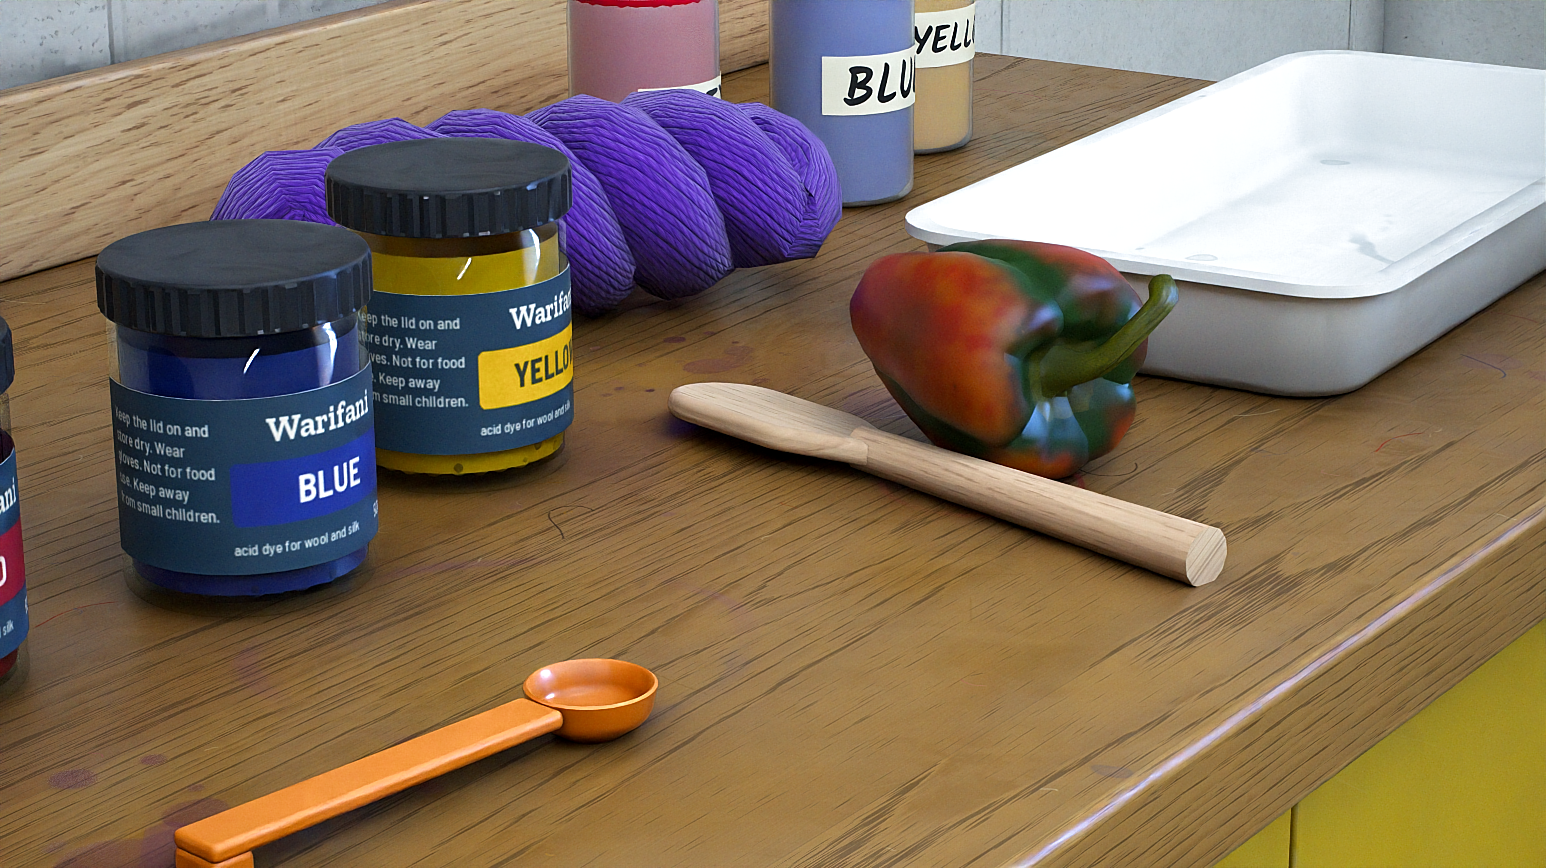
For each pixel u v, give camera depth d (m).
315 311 0.902
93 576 0.956
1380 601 0.929
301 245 0.929
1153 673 0.879
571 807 0.800
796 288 1.251
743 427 1.048
